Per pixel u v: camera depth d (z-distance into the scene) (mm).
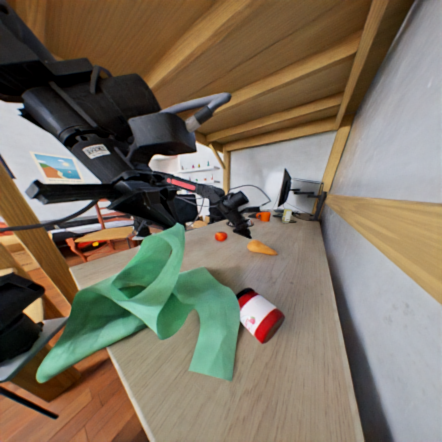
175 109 118
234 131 1309
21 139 1676
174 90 844
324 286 325
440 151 180
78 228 1795
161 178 166
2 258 569
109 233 1359
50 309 727
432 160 189
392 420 141
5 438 412
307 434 126
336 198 574
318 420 134
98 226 1924
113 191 123
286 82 700
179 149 128
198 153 2182
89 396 498
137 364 176
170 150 126
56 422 441
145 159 143
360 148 607
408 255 126
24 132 1681
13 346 174
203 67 687
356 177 535
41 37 501
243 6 415
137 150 124
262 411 139
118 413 460
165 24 512
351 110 1038
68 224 1776
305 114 985
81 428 431
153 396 149
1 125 1554
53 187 87
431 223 112
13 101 127
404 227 141
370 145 479
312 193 1162
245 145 1591
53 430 427
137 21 503
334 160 1222
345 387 157
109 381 537
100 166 123
